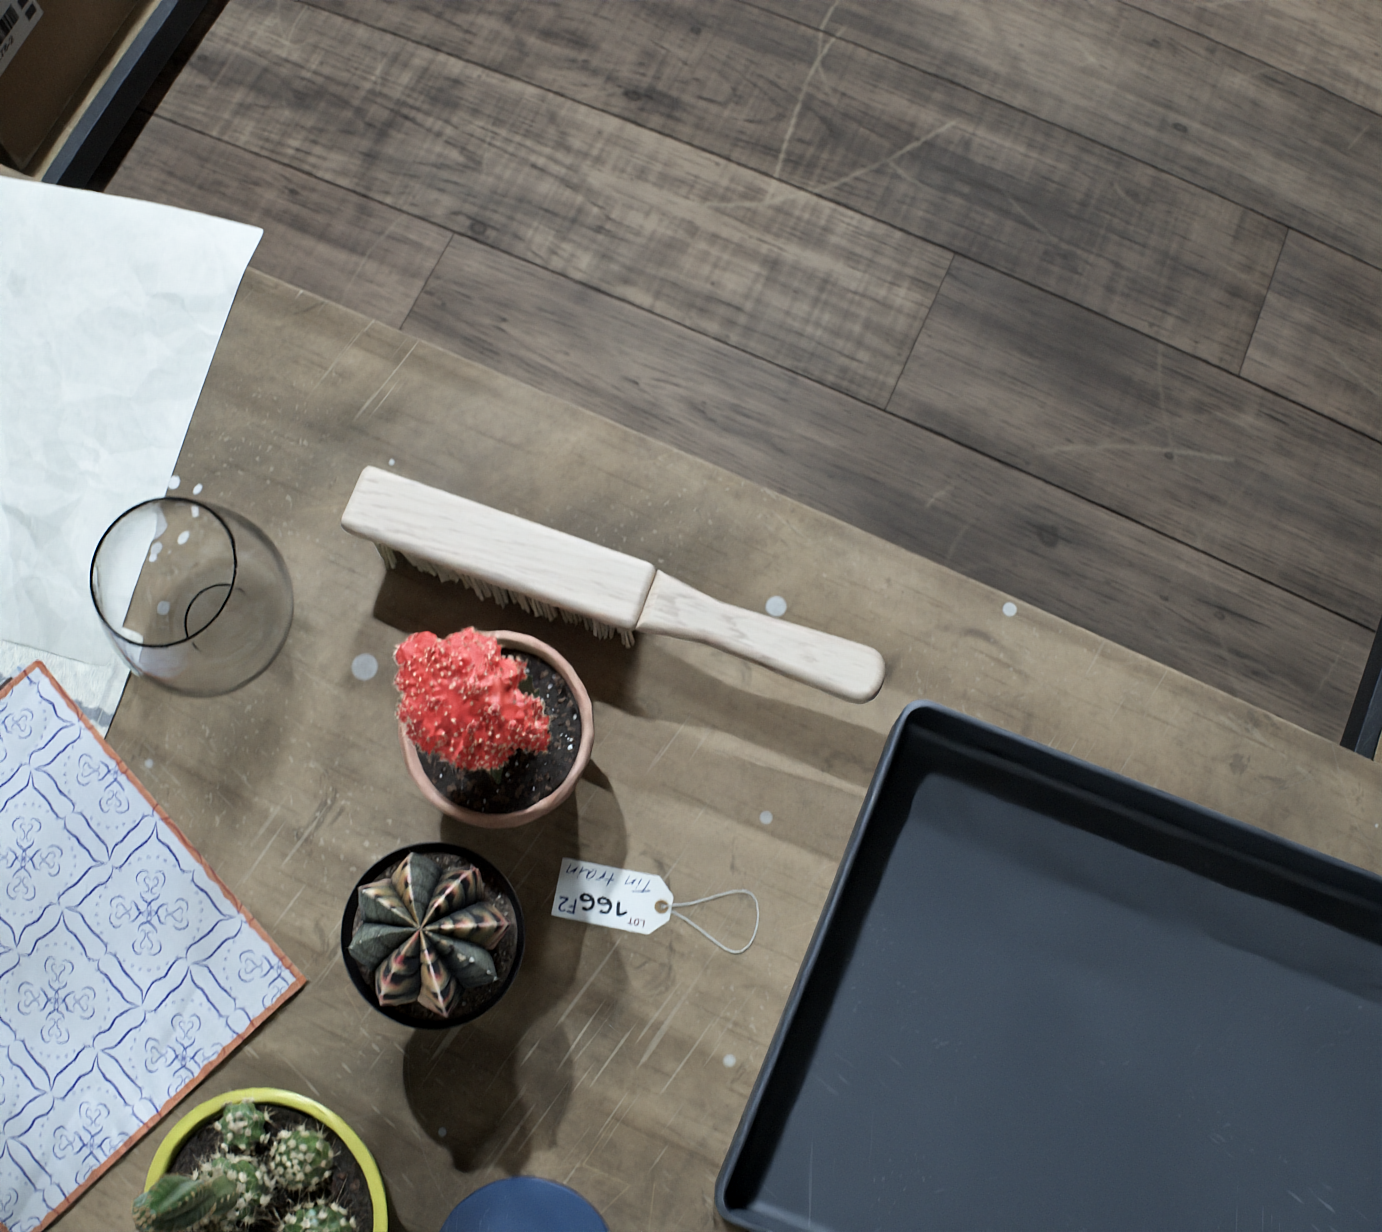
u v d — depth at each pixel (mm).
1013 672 807
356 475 841
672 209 1828
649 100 1868
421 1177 743
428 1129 750
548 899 780
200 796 795
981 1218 731
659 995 766
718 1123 749
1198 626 1686
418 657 631
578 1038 761
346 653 814
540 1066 758
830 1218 733
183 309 867
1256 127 1854
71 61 1739
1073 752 796
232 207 1839
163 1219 548
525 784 725
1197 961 762
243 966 768
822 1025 758
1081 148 1846
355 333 863
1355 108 1863
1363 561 1703
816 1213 733
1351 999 755
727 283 1801
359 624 818
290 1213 678
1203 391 1760
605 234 1820
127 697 809
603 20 1901
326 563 828
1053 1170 737
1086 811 784
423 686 628
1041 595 1698
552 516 833
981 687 806
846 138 1851
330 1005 766
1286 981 759
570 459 841
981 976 763
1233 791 789
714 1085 754
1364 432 1745
